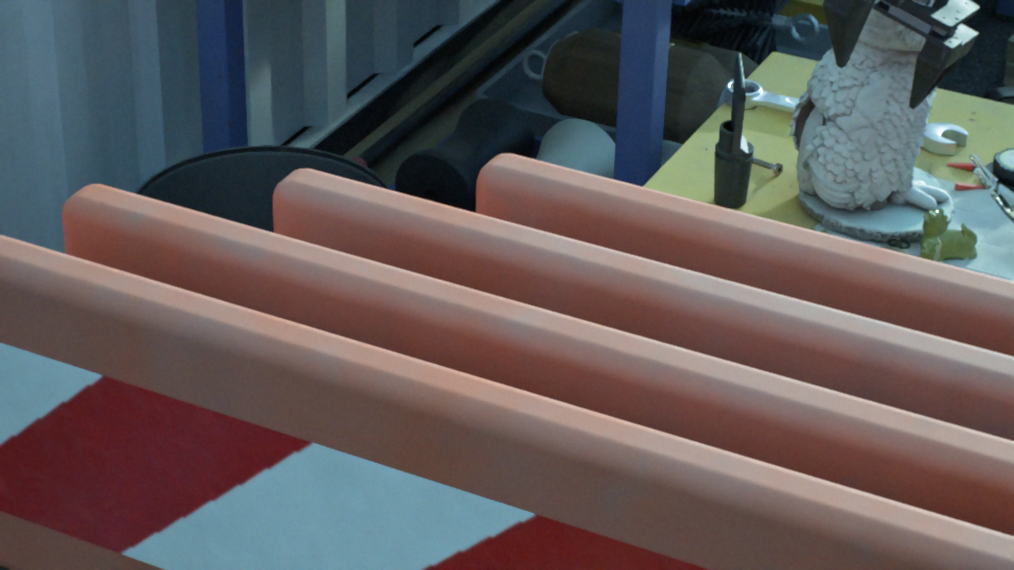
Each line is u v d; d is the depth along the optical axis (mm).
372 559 1194
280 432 1182
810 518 1053
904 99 2097
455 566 1168
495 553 1151
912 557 1034
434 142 3054
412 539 1174
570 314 1252
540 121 3043
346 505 1184
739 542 1075
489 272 1265
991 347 1227
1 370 1260
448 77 3227
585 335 1176
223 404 1192
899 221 2154
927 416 1175
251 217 2547
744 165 2180
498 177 1331
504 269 1259
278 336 1169
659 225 1292
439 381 1136
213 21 2596
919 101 2005
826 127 2137
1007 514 1090
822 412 1122
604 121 3022
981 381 1155
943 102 2418
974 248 2131
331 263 1233
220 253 1251
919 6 1932
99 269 1222
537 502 1123
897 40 2077
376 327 1220
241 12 2617
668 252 1296
